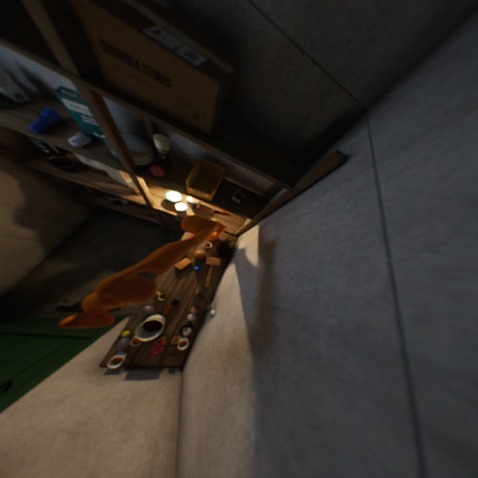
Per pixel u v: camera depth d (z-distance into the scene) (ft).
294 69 1.347
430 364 0.453
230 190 2.935
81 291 4.355
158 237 5.707
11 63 1.793
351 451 0.505
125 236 5.265
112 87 1.220
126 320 4.287
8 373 2.104
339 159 1.335
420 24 1.018
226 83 1.215
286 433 0.706
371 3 0.984
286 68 1.351
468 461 0.345
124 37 0.933
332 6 1.022
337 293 0.823
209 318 2.782
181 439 1.528
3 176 2.693
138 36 0.919
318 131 1.802
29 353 2.545
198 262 3.482
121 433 1.526
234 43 1.274
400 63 1.192
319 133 1.821
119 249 5.068
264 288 1.546
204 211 3.949
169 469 1.334
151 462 1.355
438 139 0.752
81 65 1.099
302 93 1.495
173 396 2.100
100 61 1.069
